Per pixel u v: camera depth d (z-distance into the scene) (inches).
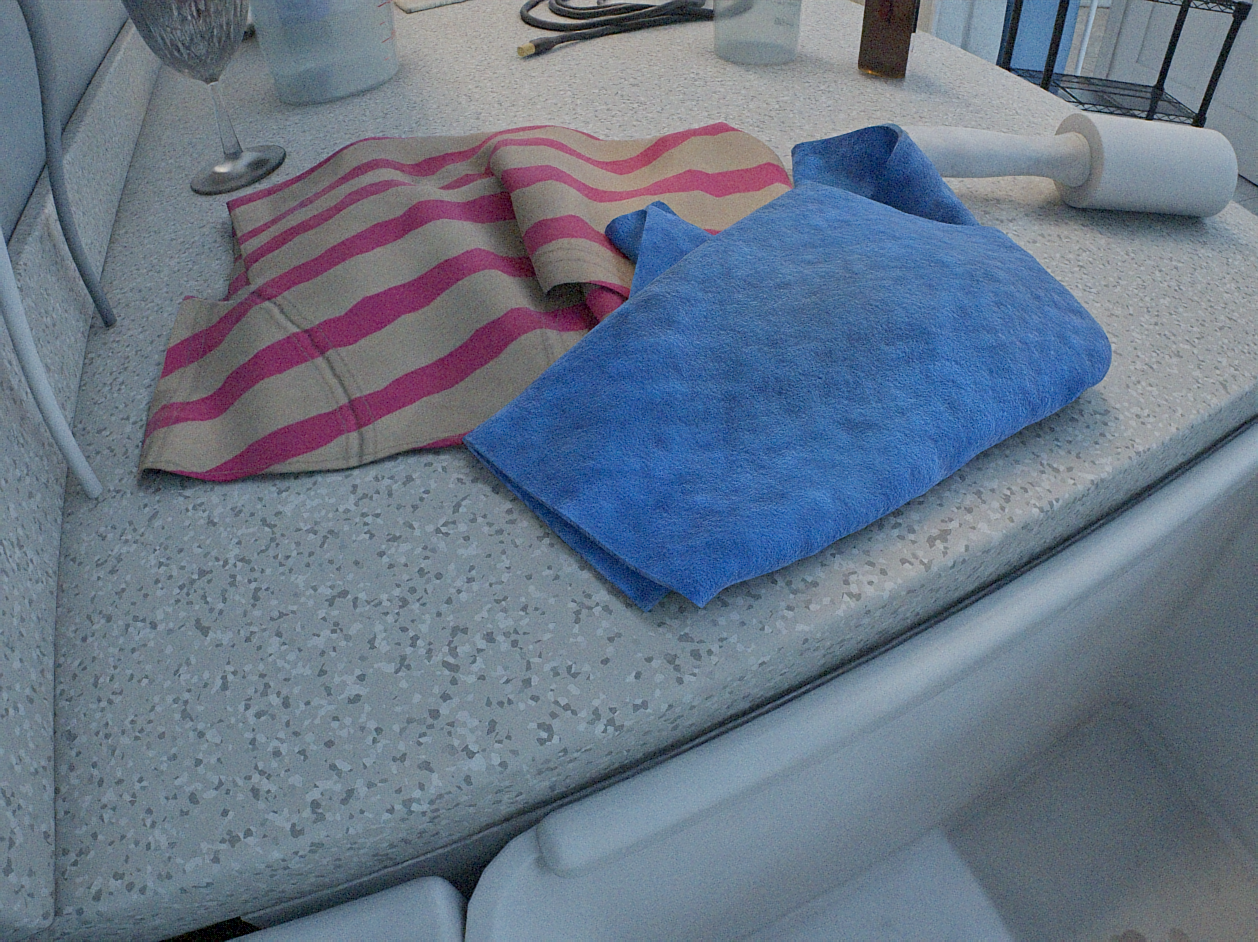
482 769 7.05
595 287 11.39
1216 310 12.38
